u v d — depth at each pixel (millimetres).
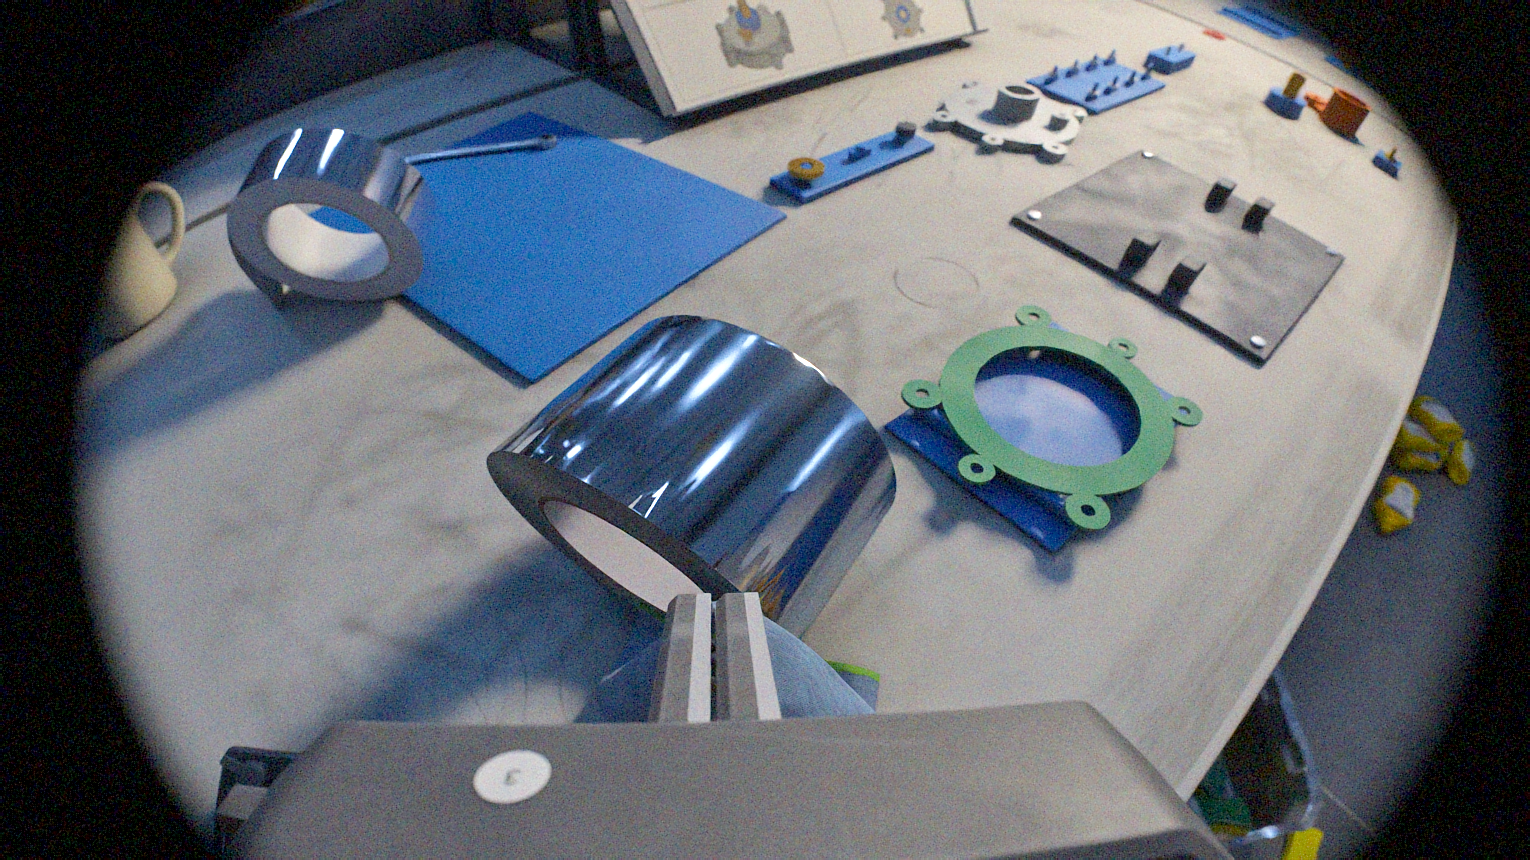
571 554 252
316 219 426
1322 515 314
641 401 179
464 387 339
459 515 292
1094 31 768
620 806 57
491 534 287
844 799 60
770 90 577
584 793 59
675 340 197
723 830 55
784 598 178
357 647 252
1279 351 392
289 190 286
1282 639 272
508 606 267
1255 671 262
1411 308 439
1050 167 515
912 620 272
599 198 445
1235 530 307
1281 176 551
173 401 325
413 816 54
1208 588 287
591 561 243
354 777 57
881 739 69
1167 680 260
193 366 342
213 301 377
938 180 489
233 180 472
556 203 440
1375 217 527
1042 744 68
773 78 550
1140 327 395
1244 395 365
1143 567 292
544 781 59
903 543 294
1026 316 368
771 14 532
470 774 60
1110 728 72
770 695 93
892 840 55
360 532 284
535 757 63
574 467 164
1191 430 345
